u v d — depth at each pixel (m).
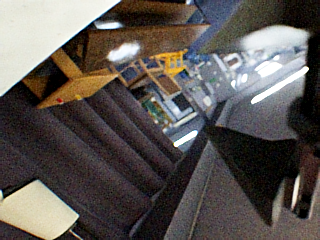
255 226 1.065
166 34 1.229
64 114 1.199
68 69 0.982
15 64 0.245
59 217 0.314
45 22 0.219
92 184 1.119
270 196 0.065
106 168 1.238
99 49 0.831
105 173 1.211
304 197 0.090
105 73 1.275
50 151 0.983
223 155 0.090
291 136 1.916
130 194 1.311
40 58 0.275
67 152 1.044
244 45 0.074
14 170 0.756
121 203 1.235
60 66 0.940
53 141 0.997
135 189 1.381
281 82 4.602
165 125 5.786
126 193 1.287
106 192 1.175
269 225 0.068
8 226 0.662
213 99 4.895
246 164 0.083
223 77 4.990
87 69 0.931
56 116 1.151
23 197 0.277
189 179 1.632
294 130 0.064
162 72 2.226
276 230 0.966
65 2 0.214
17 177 0.755
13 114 0.874
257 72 10.393
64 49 0.891
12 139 0.846
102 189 1.160
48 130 0.990
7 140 0.819
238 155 0.089
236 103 5.201
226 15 2.827
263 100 3.939
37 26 0.215
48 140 0.979
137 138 1.725
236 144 0.099
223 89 5.098
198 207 1.467
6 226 0.657
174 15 1.477
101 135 1.342
